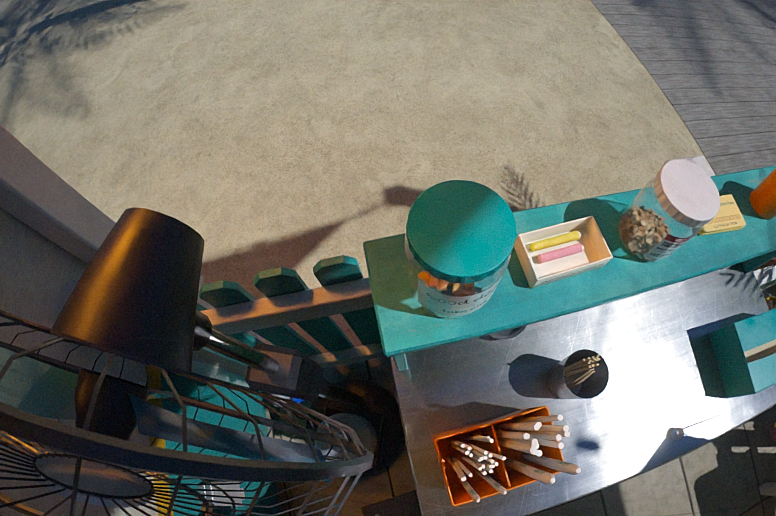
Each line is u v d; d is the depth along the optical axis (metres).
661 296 0.724
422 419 0.649
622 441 0.617
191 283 0.297
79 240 0.592
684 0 2.778
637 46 2.427
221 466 0.127
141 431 0.259
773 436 1.339
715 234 0.482
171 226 0.287
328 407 1.434
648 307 0.716
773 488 1.185
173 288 0.275
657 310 0.712
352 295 0.785
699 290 0.725
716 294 0.720
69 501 0.459
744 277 0.733
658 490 1.333
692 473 1.346
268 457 0.259
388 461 1.397
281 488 1.393
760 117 2.177
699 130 2.100
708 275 0.738
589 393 0.603
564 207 0.502
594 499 1.344
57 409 0.211
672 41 2.481
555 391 0.635
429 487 0.602
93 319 0.226
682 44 2.473
